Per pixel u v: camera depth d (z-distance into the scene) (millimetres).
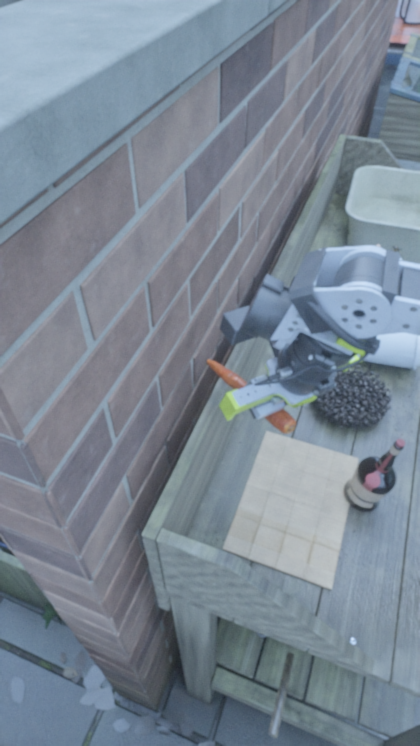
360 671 643
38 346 366
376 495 739
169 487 630
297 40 845
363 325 434
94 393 472
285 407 937
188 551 572
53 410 409
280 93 833
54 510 457
